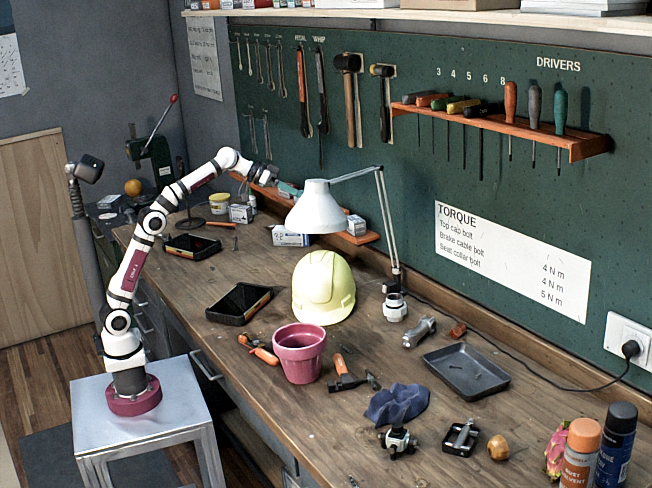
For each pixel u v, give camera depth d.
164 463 2.749
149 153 3.475
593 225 1.445
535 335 1.720
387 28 1.973
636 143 1.287
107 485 2.187
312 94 2.435
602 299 1.471
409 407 1.541
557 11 1.172
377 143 2.142
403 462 1.407
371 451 1.452
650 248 1.318
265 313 2.106
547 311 1.643
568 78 1.401
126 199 3.594
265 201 3.065
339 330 1.972
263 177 1.849
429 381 1.688
